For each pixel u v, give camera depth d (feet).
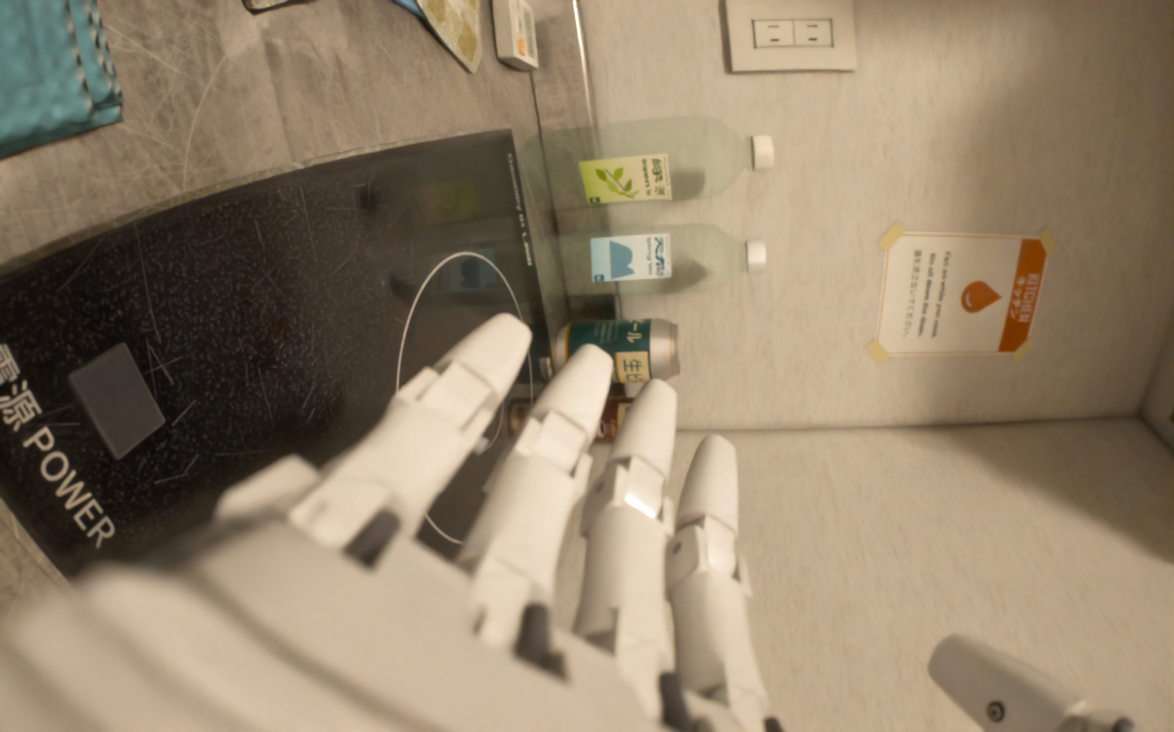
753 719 0.186
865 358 1.684
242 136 0.448
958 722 0.805
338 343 0.615
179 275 0.379
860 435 1.802
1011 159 1.198
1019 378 1.558
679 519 0.337
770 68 1.258
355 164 0.632
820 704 0.956
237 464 0.447
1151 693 0.619
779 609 1.221
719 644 0.225
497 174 1.130
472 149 0.996
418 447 0.210
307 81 0.534
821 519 1.476
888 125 1.270
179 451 0.378
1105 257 1.232
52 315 0.257
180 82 0.356
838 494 1.556
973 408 1.673
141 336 0.341
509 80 1.221
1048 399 1.563
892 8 1.083
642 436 0.346
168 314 0.369
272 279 0.499
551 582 0.196
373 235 0.684
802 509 1.531
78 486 0.274
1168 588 0.818
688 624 0.248
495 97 1.135
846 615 1.154
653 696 0.167
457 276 0.946
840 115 1.295
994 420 1.674
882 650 1.034
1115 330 1.340
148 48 0.311
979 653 0.196
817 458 1.735
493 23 1.092
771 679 1.045
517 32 1.121
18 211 0.225
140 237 0.333
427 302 0.838
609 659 0.169
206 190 0.405
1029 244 1.309
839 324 1.643
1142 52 0.837
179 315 0.381
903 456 1.648
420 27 0.781
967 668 0.195
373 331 0.690
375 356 0.695
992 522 1.279
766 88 1.309
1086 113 1.029
